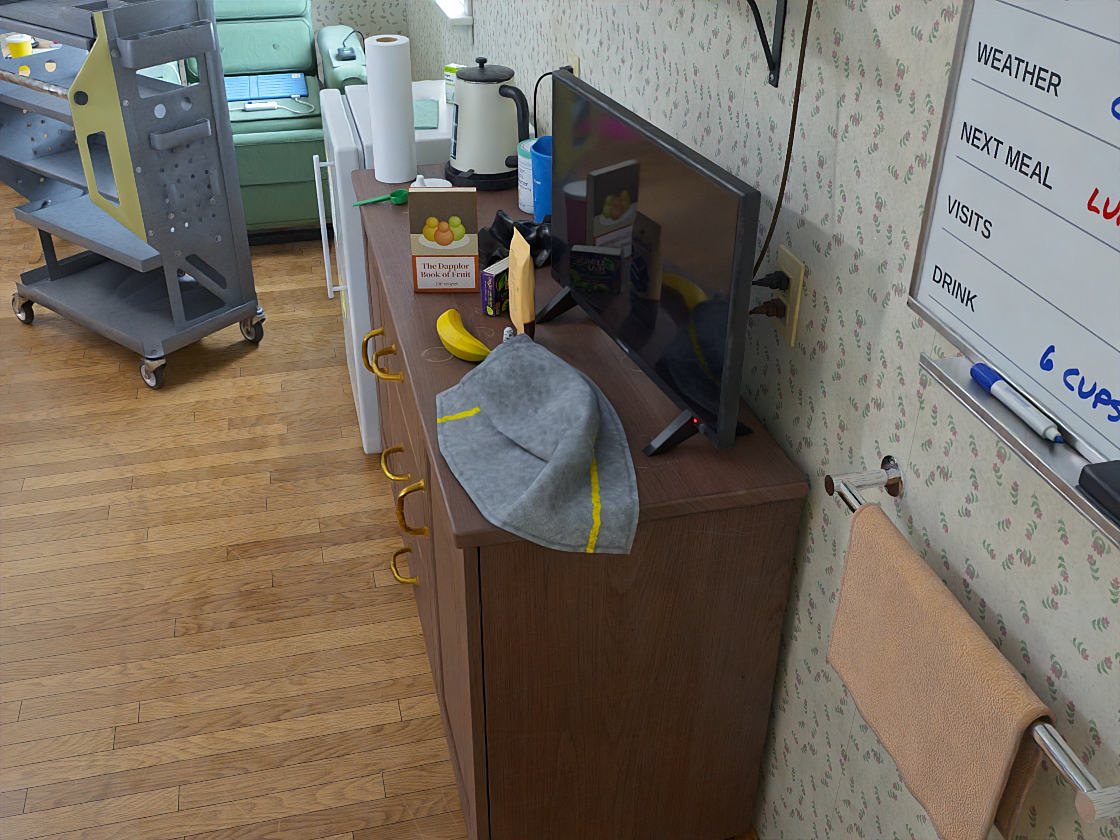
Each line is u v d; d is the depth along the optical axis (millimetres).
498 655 1410
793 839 1634
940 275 1060
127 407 3044
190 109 2903
